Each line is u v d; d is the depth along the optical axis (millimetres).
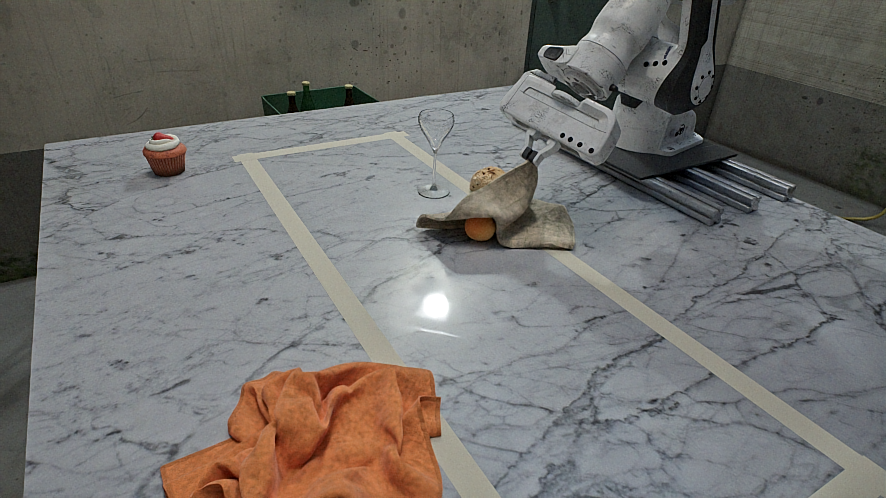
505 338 691
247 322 697
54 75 1879
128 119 2053
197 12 1995
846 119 3058
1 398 1635
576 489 514
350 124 1337
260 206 961
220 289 753
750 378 648
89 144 1165
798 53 3195
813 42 3113
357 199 999
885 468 548
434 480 509
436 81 2608
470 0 2493
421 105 1487
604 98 865
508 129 1352
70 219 897
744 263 866
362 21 2301
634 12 815
